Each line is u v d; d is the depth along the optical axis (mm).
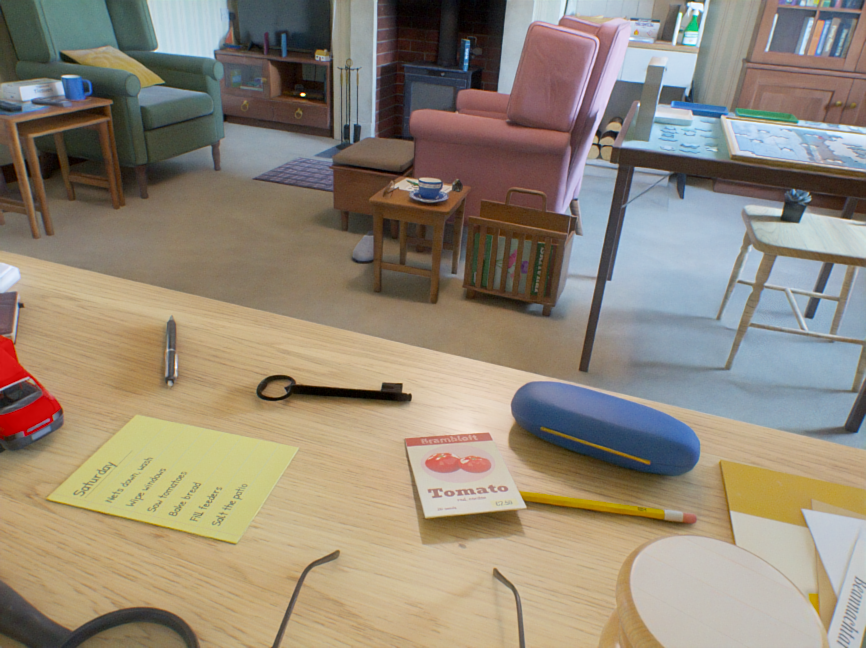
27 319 689
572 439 535
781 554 458
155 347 655
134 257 2661
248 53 4598
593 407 544
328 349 673
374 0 4143
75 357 630
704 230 3413
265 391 600
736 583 295
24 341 650
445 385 628
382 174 2860
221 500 474
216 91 3618
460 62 4258
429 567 434
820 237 2026
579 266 2872
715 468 543
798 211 2119
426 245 2696
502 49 4016
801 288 2809
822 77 3613
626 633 278
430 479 498
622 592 289
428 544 452
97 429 538
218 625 387
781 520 488
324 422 565
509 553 449
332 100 4619
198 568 422
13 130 2551
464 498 479
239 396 591
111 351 644
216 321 710
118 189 3142
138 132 3135
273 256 2758
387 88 4622
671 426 528
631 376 2087
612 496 506
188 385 601
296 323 717
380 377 633
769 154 1733
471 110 3123
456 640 388
